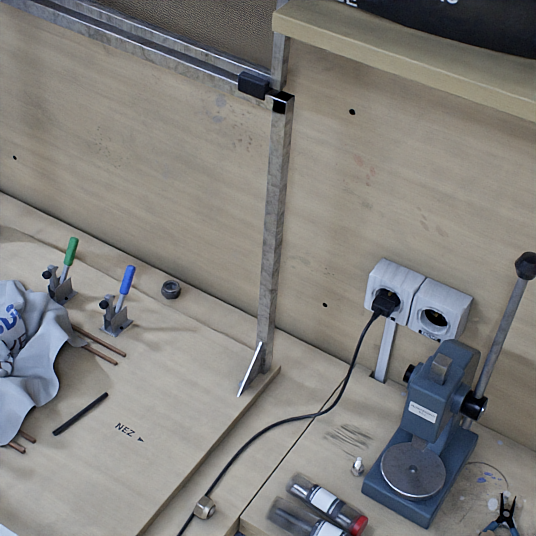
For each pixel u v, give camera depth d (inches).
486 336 50.86
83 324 58.37
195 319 60.18
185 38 44.98
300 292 57.40
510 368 51.24
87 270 62.09
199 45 44.54
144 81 54.42
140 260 65.00
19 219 66.74
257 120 51.15
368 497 50.82
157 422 52.95
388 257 51.54
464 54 32.93
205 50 44.21
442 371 44.18
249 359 56.89
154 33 45.37
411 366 47.18
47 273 57.44
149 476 50.24
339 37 33.58
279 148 44.60
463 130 44.16
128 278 56.94
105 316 57.30
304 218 53.48
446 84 32.23
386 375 57.35
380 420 54.81
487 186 45.21
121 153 59.40
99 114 58.41
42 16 48.71
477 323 50.68
